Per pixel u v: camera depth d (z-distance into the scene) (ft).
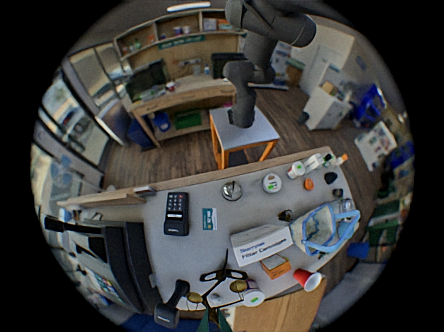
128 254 0.675
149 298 0.471
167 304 0.392
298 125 6.274
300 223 0.913
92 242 0.361
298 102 7.907
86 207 1.111
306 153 1.690
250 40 0.643
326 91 3.727
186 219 1.156
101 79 3.302
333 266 2.135
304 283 0.534
